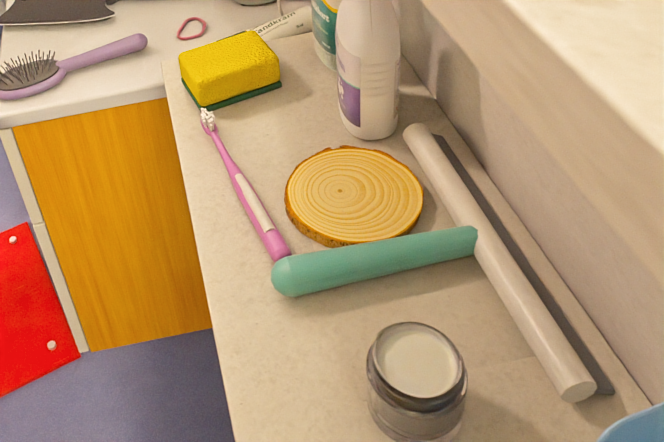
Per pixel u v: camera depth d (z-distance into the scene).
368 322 0.524
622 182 0.121
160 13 1.098
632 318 0.456
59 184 1.026
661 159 0.111
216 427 1.422
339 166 0.642
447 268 0.552
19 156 0.993
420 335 0.461
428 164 0.614
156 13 1.099
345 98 0.671
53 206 1.048
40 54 1.051
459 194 0.577
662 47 0.129
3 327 1.672
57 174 1.016
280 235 0.584
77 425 1.466
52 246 1.096
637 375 0.462
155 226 1.096
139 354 1.578
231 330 0.535
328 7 0.733
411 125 0.652
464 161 0.640
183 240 1.120
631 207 0.120
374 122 0.662
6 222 1.964
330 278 0.537
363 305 0.536
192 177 0.672
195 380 1.510
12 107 0.954
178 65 0.824
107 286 1.155
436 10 0.186
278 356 0.513
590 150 0.129
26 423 1.486
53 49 1.057
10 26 1.131
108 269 1.134
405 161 0.650
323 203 0.609
